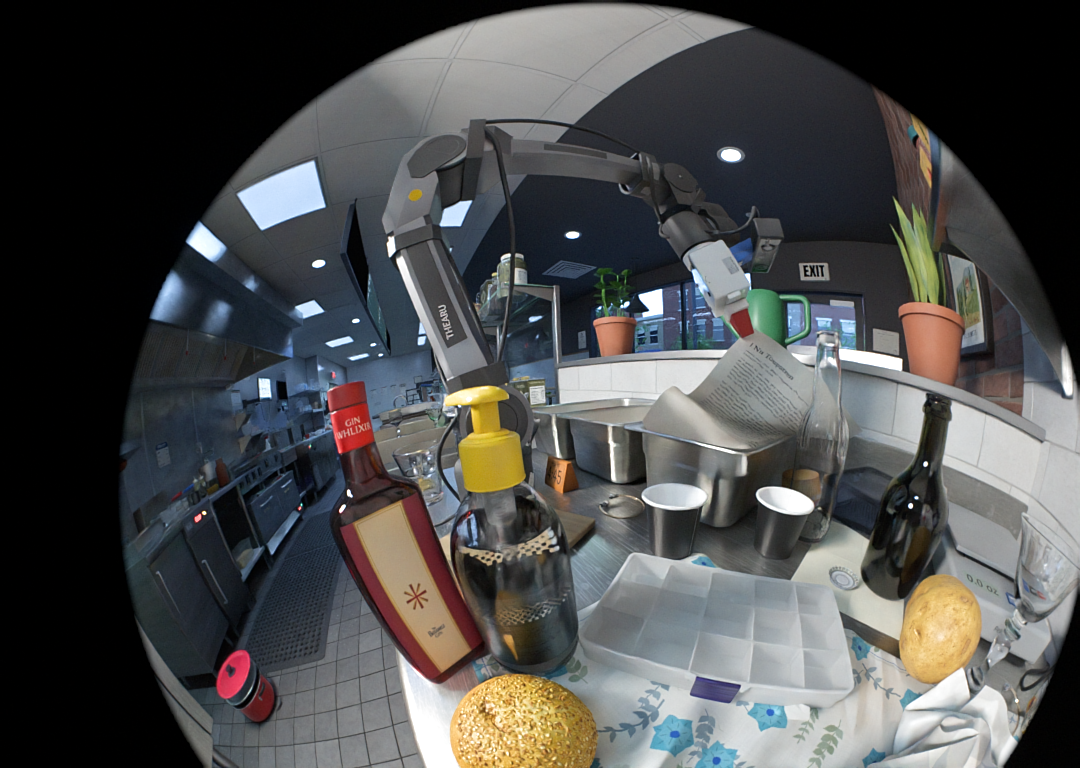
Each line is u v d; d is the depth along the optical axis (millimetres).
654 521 247
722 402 299
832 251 1402
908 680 80
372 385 6949
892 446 303
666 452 317
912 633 84
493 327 1688
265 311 820
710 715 113
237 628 559
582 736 92
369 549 95
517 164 140
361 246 1082
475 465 107
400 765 476
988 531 105
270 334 1042
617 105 448
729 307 248
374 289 2036
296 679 579
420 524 118
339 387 78
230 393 1036
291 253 644
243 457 1368
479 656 158
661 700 129
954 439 201
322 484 2814
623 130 666
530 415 222
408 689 122
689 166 968
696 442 264
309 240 678
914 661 74
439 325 175
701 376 630
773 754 81
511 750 77
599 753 100
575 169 167
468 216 1452
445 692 127
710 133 586
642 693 135
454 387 189
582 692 137
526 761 75
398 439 856
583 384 1033
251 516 1072
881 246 950
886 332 1347
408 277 146
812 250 1562
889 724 62
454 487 452
